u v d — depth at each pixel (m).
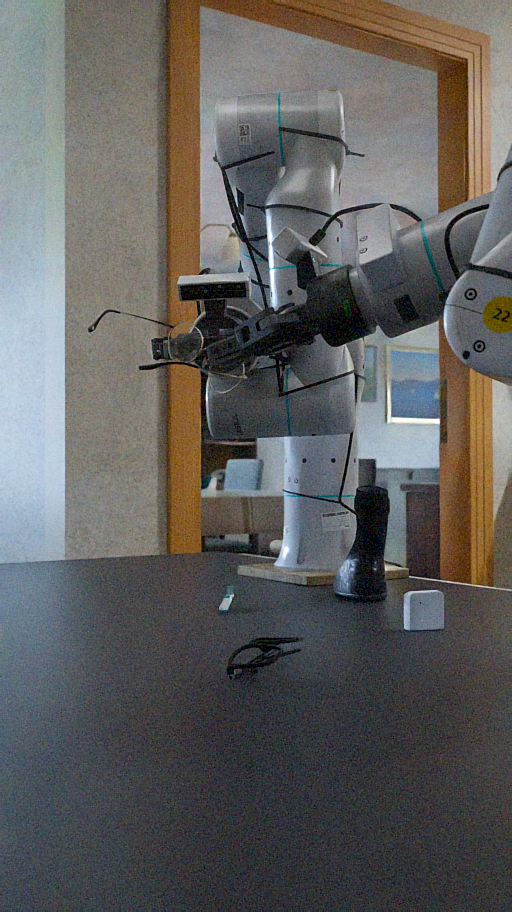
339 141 1.365
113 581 1.612
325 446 1.618
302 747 0.654
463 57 2.868
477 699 0.787
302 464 1.628
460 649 1.003
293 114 1.364
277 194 1.370
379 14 2.695
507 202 0.825
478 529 2.866
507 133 2.976
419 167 5.514
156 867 0.458
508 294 0.805
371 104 4.554
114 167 2.286
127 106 2.306
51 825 0.513
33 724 0.715
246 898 0.425
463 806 0.539
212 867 0.458
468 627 1.140
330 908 0.415
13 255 2.508
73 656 0.972
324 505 1.616
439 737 0.677
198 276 1.249
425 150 5.218
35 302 2.373
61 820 0.520
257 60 4.058
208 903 0.420
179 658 0.960
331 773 0.598
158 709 0.758
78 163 2.239
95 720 0.725
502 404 2.947
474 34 2.883
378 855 0.472
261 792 0.564
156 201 2.343
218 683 0.848
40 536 2.335
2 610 1.287
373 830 0.504
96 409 2.253
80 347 2.235
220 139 1.379
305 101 1.367
